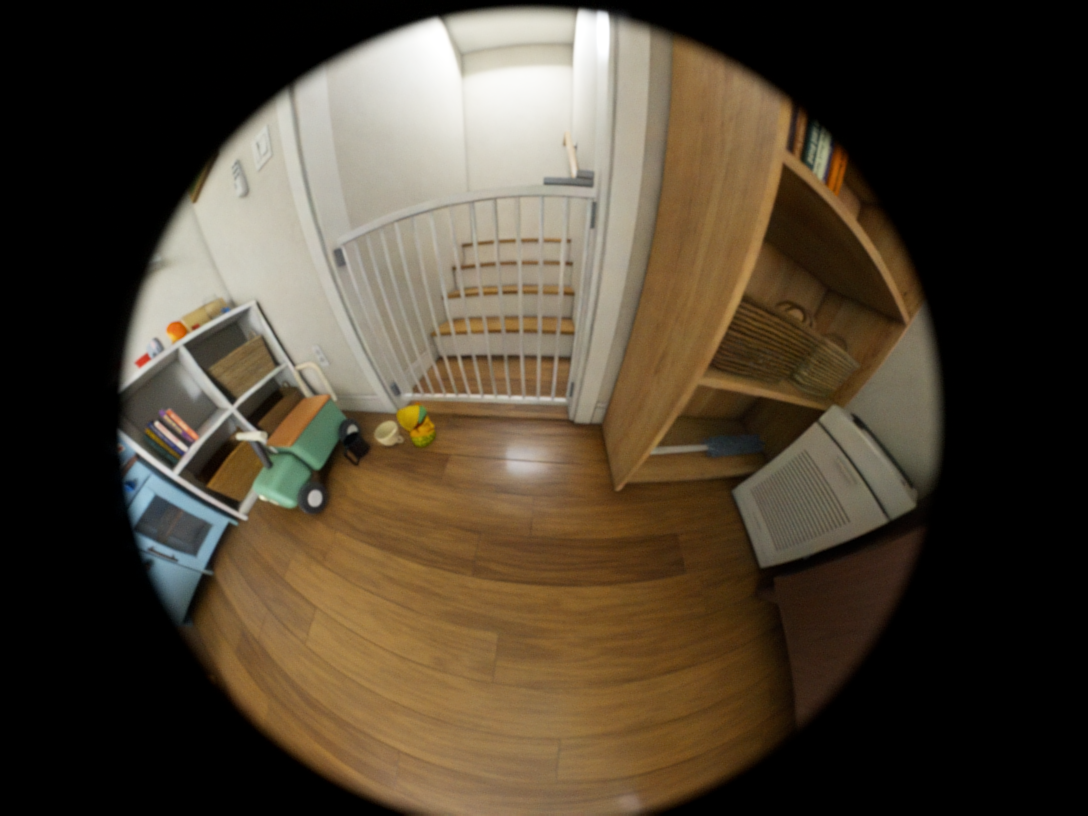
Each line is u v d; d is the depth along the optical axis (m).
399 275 0.719
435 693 0.182
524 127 0.648
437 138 0.495
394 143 0.314
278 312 0.421
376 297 0.622
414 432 0.636
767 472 0.363
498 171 0.948
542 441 0.716
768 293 0.291
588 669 0.237
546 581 0.395
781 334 0.185
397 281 0.718
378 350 0.643
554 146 0.768
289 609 0.208
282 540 0.345
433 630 0.292
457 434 0.740
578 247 0.906
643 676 0.204
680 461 0.534
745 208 0.089
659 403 0.358
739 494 0.467
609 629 0.300
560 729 0.136
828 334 0.215
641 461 0.436
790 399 0.241
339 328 0.518
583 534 0.478
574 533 0.482
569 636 0.297
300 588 0.266
